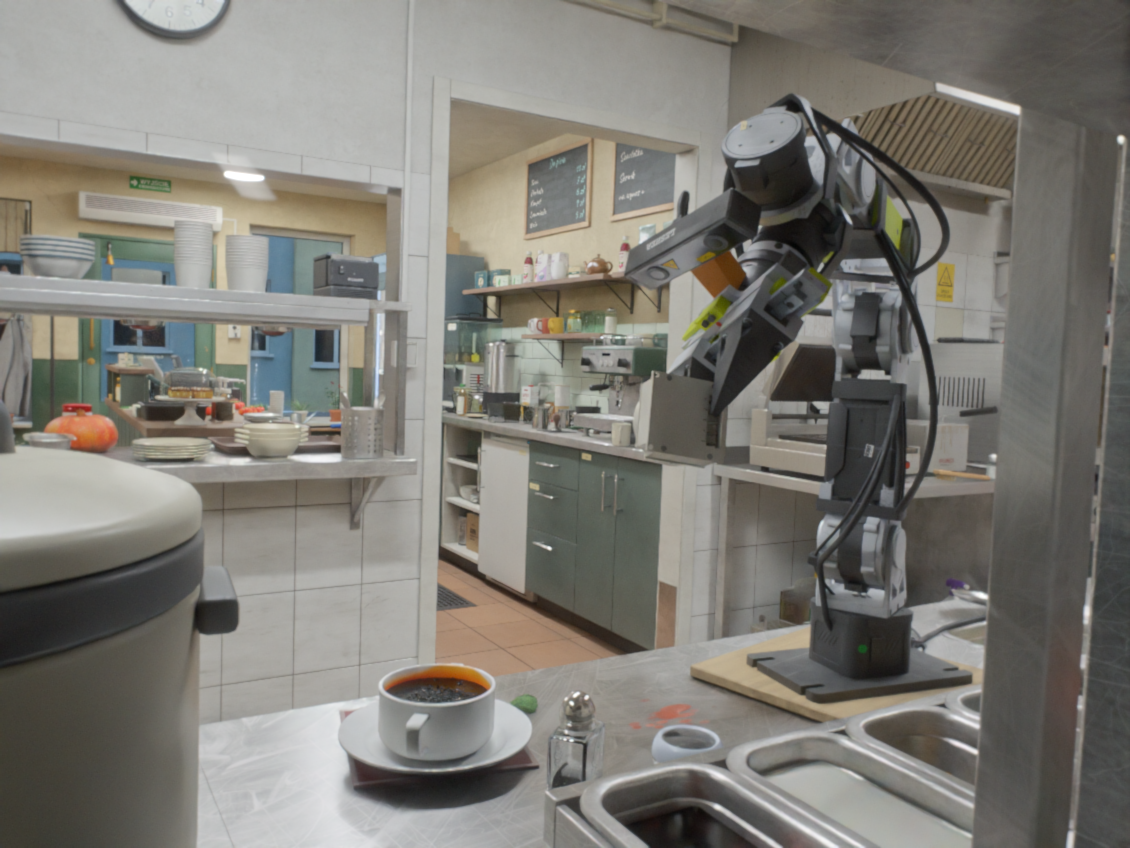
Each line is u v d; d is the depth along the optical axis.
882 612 0.929
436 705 0.720
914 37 0.229
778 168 0.654
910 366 3.919
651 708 0.894
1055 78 0.256
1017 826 0.391
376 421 2.535
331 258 2.594
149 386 5.257
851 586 0.953
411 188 2.702
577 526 4.061
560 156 5.358
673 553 3.360
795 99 0.680
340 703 0.878
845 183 0.719
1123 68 0.246
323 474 2.433
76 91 2.241
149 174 7.009
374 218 7.952
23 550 0.395
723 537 3.345
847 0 0.208
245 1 2.428
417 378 2.754
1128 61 0.241
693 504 3.334
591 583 3.960
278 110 2.492
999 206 4.164
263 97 2.469
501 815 0.673
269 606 2.573
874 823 0.528
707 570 3.407
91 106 2.260
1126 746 0.321
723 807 0.541
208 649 2.495
